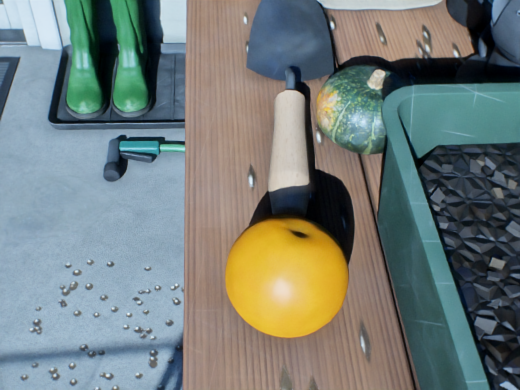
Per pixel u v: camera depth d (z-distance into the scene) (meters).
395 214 0.374
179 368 1.301
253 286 0.337
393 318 0.389
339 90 0.453
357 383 0.360
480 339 0.315
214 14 0.589
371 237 0.428
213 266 0.408
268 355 0.369
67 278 1.429
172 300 1.403
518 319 0.320
